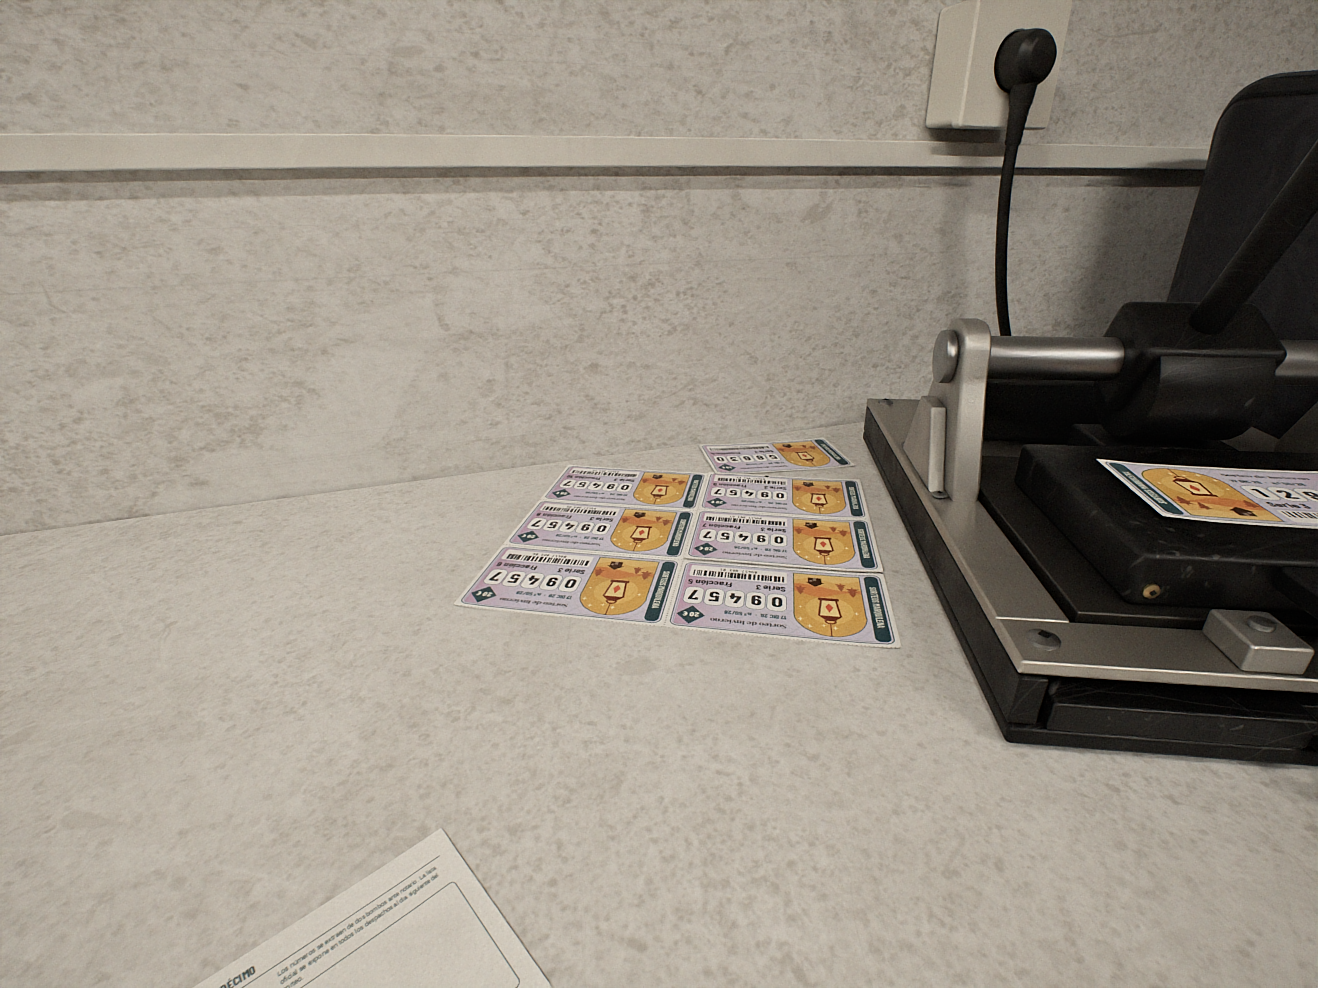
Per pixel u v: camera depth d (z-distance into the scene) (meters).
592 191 0.445
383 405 0.456
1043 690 0.225
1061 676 0.236
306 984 0.169
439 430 0.476
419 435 0.472
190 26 0.347
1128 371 0.326
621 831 0.211
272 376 0.427
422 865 0.200
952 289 0.570
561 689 0.273
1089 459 0.325
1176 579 0.241
